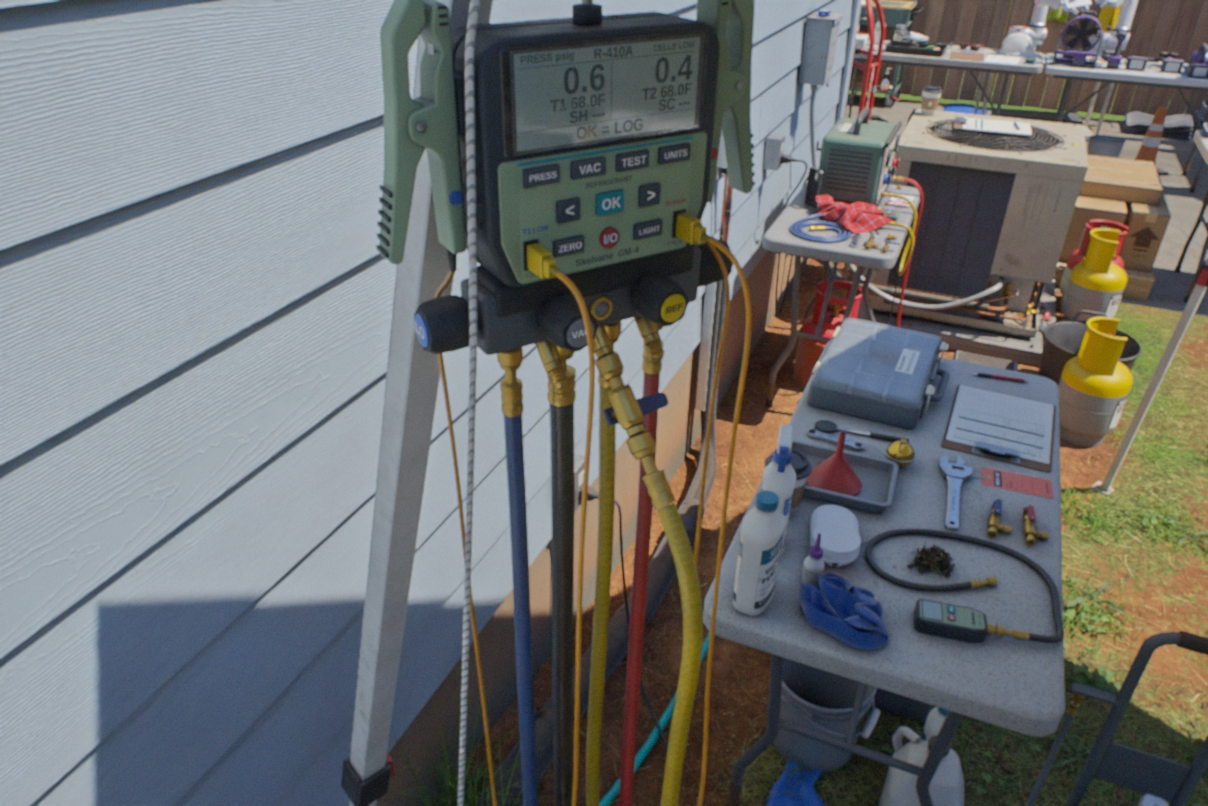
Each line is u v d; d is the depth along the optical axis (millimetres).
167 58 850
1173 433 3438
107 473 892
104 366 855
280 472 1141
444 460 1533
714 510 2983
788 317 4289
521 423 624
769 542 1440
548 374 625
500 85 479
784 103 3366
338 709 1385
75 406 834
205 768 1121
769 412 3528
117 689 961
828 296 3355
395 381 688
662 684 2342
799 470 1688
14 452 787
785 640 1484
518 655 729
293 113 1012
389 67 467
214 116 912
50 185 765
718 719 2249
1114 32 6502
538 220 530
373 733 981
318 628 1286
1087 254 4050
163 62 847
